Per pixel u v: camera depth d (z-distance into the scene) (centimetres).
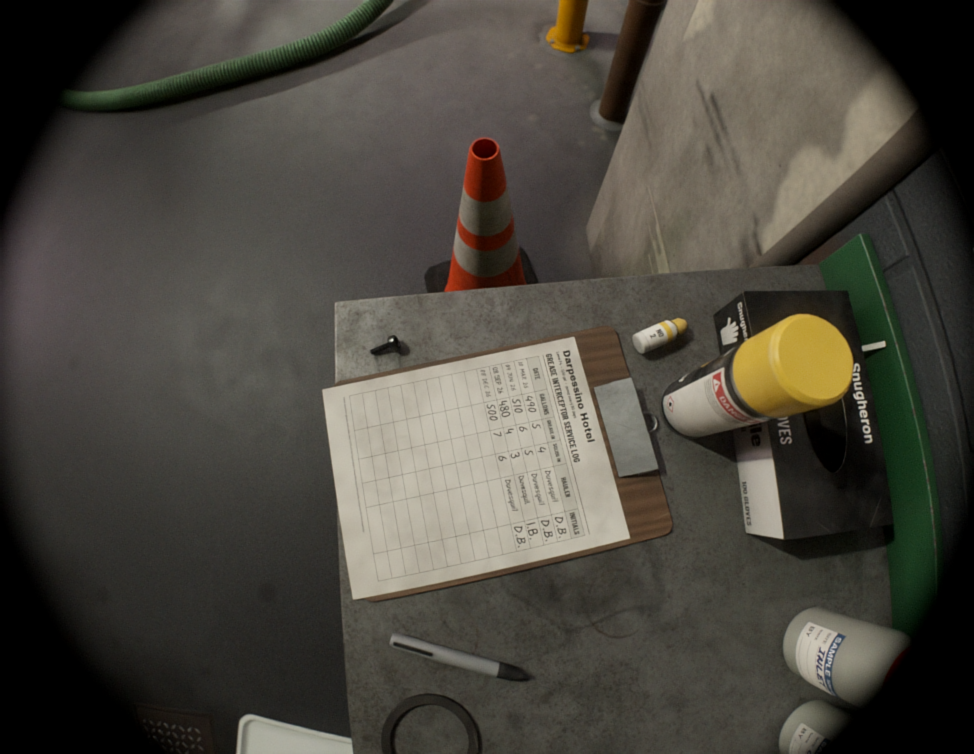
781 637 40.5
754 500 41.7
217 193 158.7
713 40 62.6
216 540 127.9
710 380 35.6
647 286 50.0
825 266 49.4
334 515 129.9
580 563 42.8
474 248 100.0
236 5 187.6
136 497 131.0
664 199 89.3
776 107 51.9
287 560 126.6
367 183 158.4
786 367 27.0
